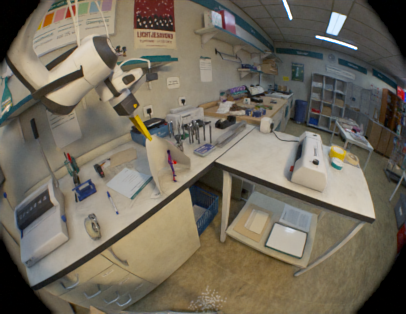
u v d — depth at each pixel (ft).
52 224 0.768
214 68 4.953
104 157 2.510
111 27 1.730
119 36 2.032
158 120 3.149
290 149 2.334
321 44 6.854
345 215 0.987
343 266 1.501
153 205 1.457
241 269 2.715
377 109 5.174
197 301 1.986
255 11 5.000
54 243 0.621
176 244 2.268
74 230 0.968
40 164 1.386
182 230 2.294
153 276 1.937
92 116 2.288
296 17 4.265
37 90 0.272
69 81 0.435
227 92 5.579
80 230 0.998
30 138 1.093
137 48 2.524
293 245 2.346
